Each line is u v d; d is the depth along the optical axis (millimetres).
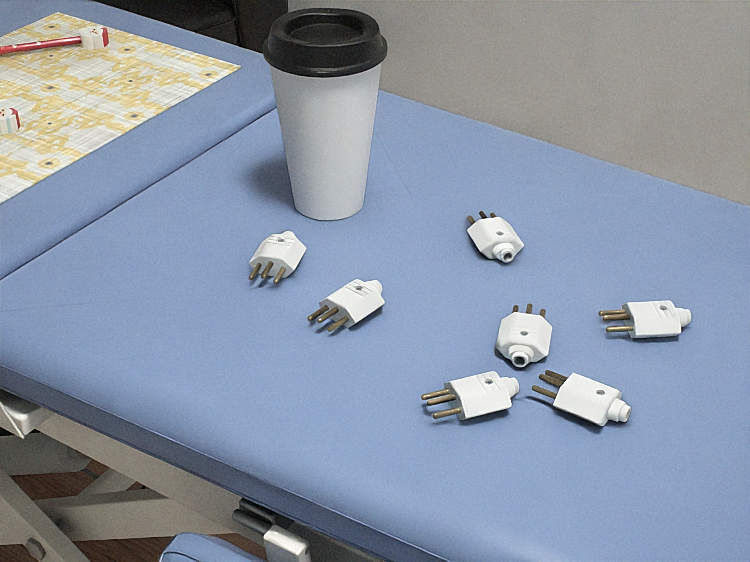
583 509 691
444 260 904
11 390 834
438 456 727
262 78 1168
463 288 874
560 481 710
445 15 2306
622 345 818
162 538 1610
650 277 887
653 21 2074
